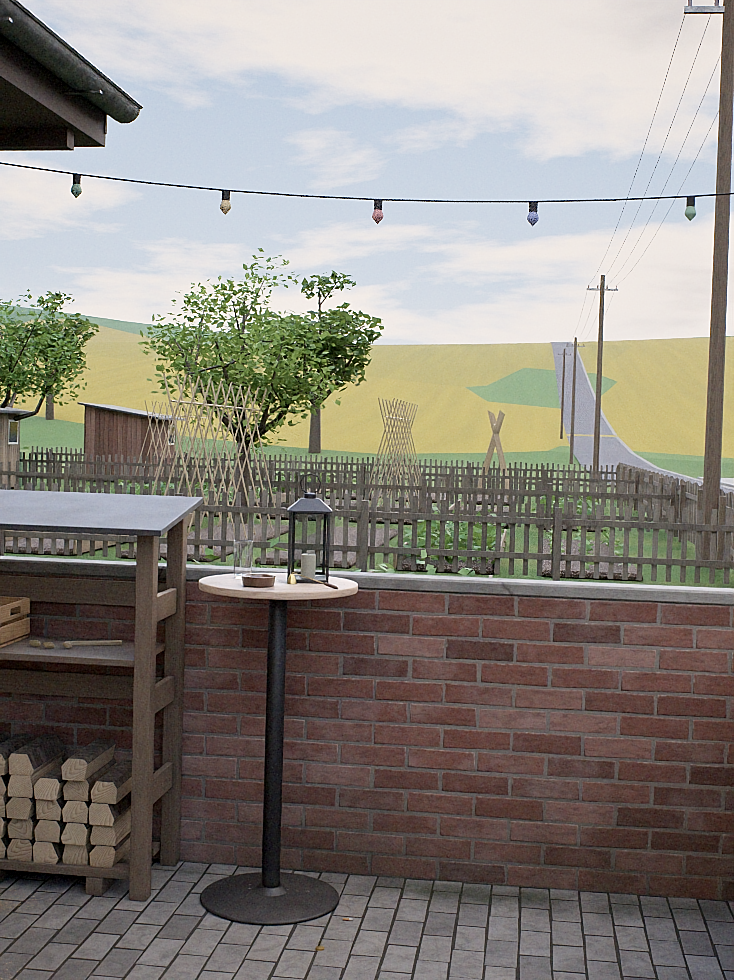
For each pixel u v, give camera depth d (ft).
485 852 15.025
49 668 15.626
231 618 15.316
